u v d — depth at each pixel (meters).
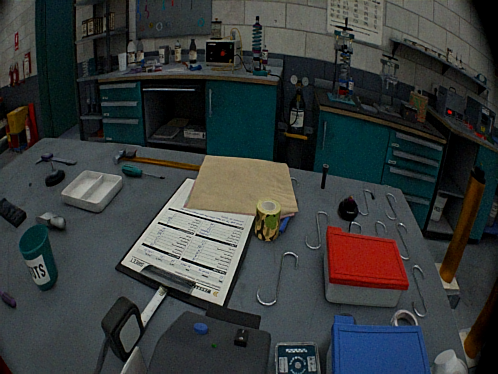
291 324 0.369
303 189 0.680
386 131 1.672
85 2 2.074
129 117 2.162
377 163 1.777
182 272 0.439
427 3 1.615
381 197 0.660
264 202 0.529
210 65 2.204
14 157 3.112
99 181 0.651
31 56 2.896
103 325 0.274
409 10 1.725
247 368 0.215
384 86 2.083
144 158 0.785
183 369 0.212
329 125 1.782
